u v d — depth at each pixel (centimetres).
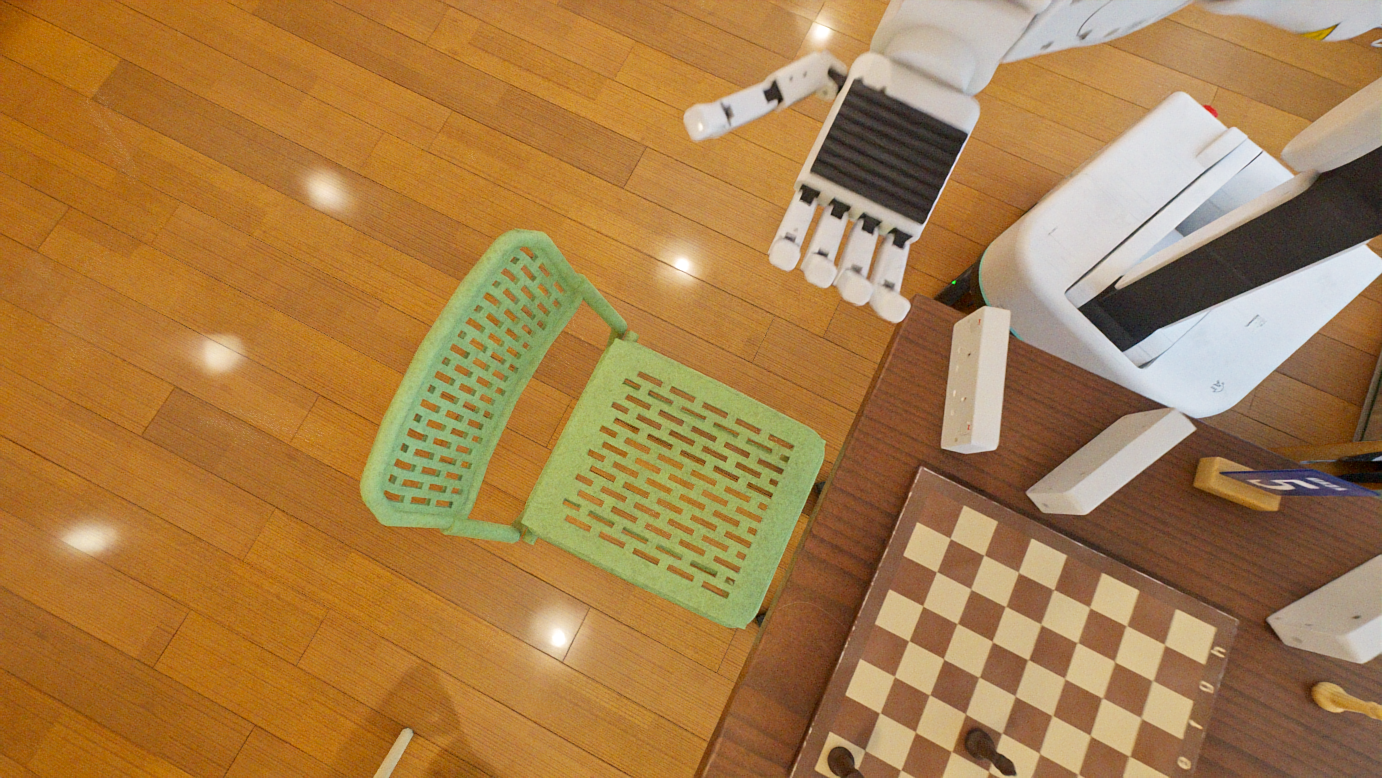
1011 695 57.4
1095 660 58.0
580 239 147.6
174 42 157.5
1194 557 61.1
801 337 143.0
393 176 150.7
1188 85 155.1
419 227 148.2
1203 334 103.7
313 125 153.3
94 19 158.6
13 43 157.3
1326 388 140.7
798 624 59.9
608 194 149.8
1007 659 58.0
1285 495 59.2
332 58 156.8
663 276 145.8
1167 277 93.5
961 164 151.3
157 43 157.4
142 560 133.7
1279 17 39.3
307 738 127.0
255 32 158.1
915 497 60.8
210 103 154.4
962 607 58.9
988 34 28.4
